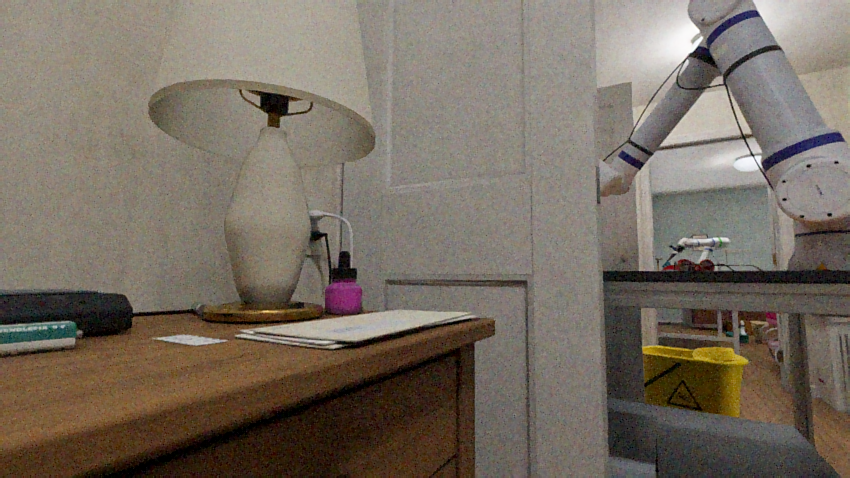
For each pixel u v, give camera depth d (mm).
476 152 696
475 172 694
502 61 687
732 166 5423
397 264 740
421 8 774
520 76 670
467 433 444
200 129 535
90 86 473
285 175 461
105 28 488
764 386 3094
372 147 531
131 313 336
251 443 214
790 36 2522
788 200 939
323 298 791
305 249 481
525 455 617
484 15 711
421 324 360
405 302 737
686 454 1359
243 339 308
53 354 245
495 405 645
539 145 635
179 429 160
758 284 621
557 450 586
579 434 574
